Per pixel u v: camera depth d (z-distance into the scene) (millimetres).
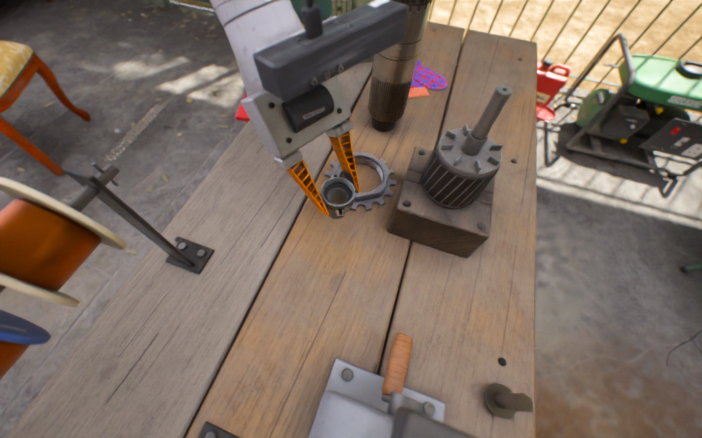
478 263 451
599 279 1245
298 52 189
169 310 407
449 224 399
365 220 489
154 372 367
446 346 388
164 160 1554
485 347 389
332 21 216
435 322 404
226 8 256
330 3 2006
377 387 351
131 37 2180
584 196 1475
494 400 344
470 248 427
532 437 339
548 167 1573
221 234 470
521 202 513
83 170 1510
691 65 1313
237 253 454
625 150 1649
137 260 1256
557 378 1047
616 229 1376
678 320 1161
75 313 1137
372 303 417
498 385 352
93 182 257
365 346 387
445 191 384
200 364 373
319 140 585
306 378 366
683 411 1001
